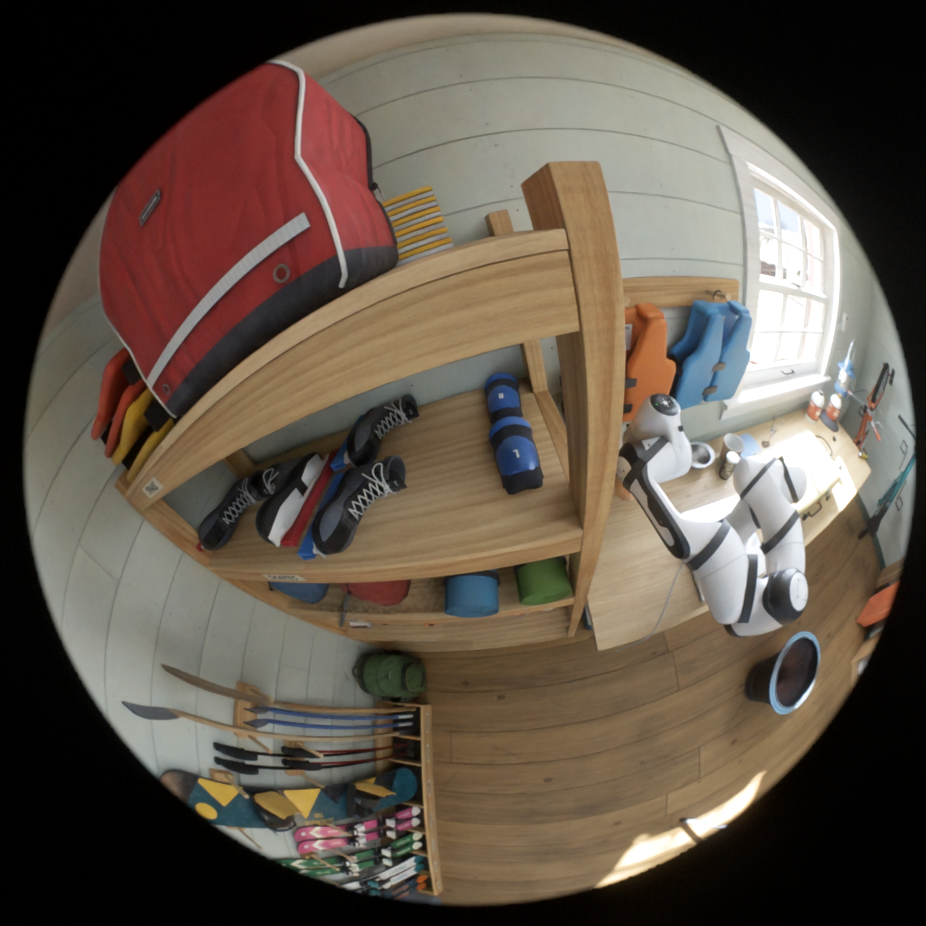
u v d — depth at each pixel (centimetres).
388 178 36.1
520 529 42.2
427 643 143.7
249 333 18.3
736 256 39.0
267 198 10.2
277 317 18.1
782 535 28.3
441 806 65.4
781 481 34.2
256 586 76.2
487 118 25.4
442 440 63.7
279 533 49.1
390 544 47.4
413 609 76.6
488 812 59.1
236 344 18.7
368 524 52.3
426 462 60.0
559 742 87.8
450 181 38.1
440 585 80.3
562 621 95.6
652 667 100.4
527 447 48.5
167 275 10.6
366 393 76.3
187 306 14.0
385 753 91.9
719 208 30.1
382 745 94.4
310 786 41.4
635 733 75.8
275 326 18.8
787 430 72.8
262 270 14.6
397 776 77.1
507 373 67.1
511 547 40.6
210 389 20.5
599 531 39.1
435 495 52.5
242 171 7.1
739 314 43.3
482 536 43.4
